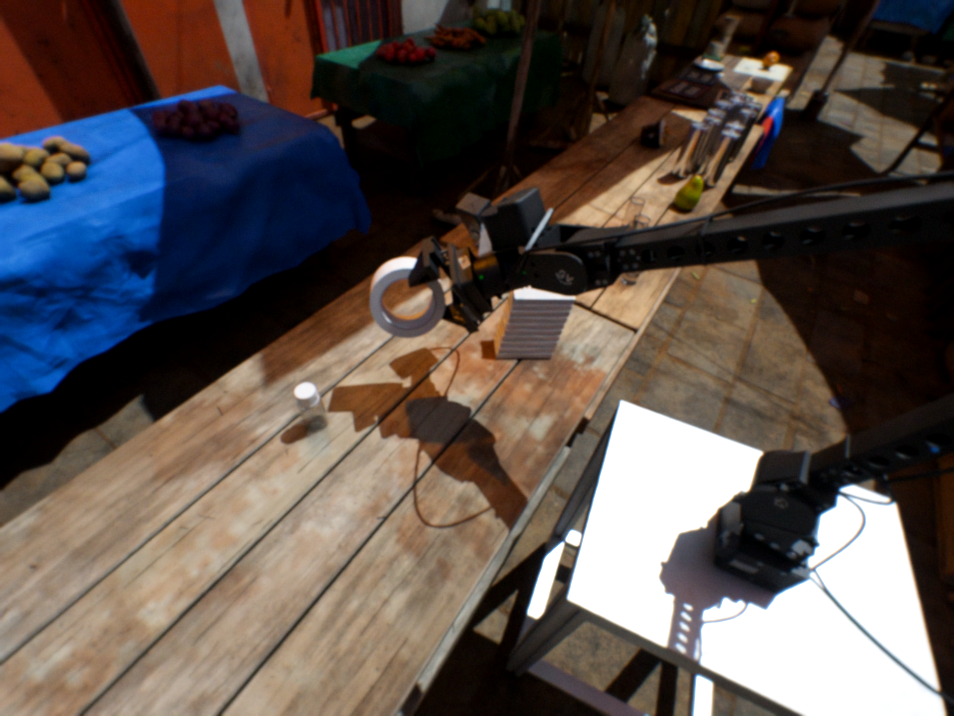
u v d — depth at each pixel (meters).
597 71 2.942
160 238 1.387
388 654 0.483
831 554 0.600
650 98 1.961
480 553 0.562
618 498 0.675
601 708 0.972
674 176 1.423
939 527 1.447
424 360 0.779
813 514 0.485
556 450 0.671
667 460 0.726
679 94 1.963
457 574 0.543
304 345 0.787
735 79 2.217
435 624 0.505
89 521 0.560
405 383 0.741
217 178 1.466
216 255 1.577
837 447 0.474
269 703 0.449
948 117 3.080
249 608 0.505
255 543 0.558
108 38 2.251
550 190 1.310
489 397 0.748
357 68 2.344
